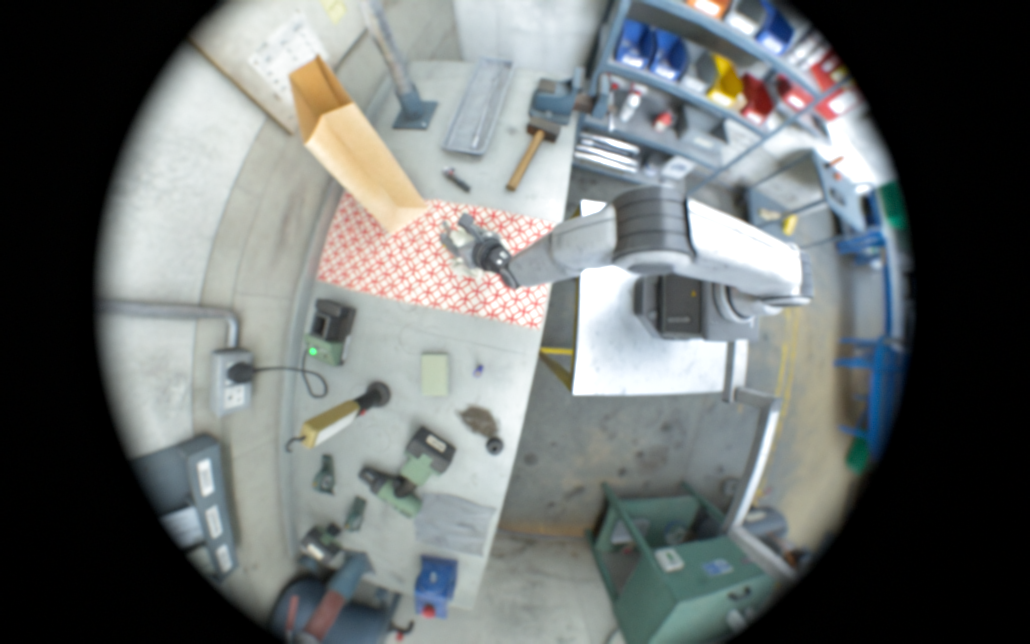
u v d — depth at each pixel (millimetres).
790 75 428
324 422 334
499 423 563
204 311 291
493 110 651
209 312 301
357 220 615
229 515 300
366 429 558
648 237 148
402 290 595
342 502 531
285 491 492
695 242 141
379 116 655
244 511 348
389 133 647
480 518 532
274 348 499
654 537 1120
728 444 1386
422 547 519
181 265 244
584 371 563
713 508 1006
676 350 568
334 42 380
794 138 873
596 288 584
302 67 283
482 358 580
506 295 595
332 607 311
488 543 524
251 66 236
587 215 195
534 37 944
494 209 617
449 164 633
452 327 587
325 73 327
